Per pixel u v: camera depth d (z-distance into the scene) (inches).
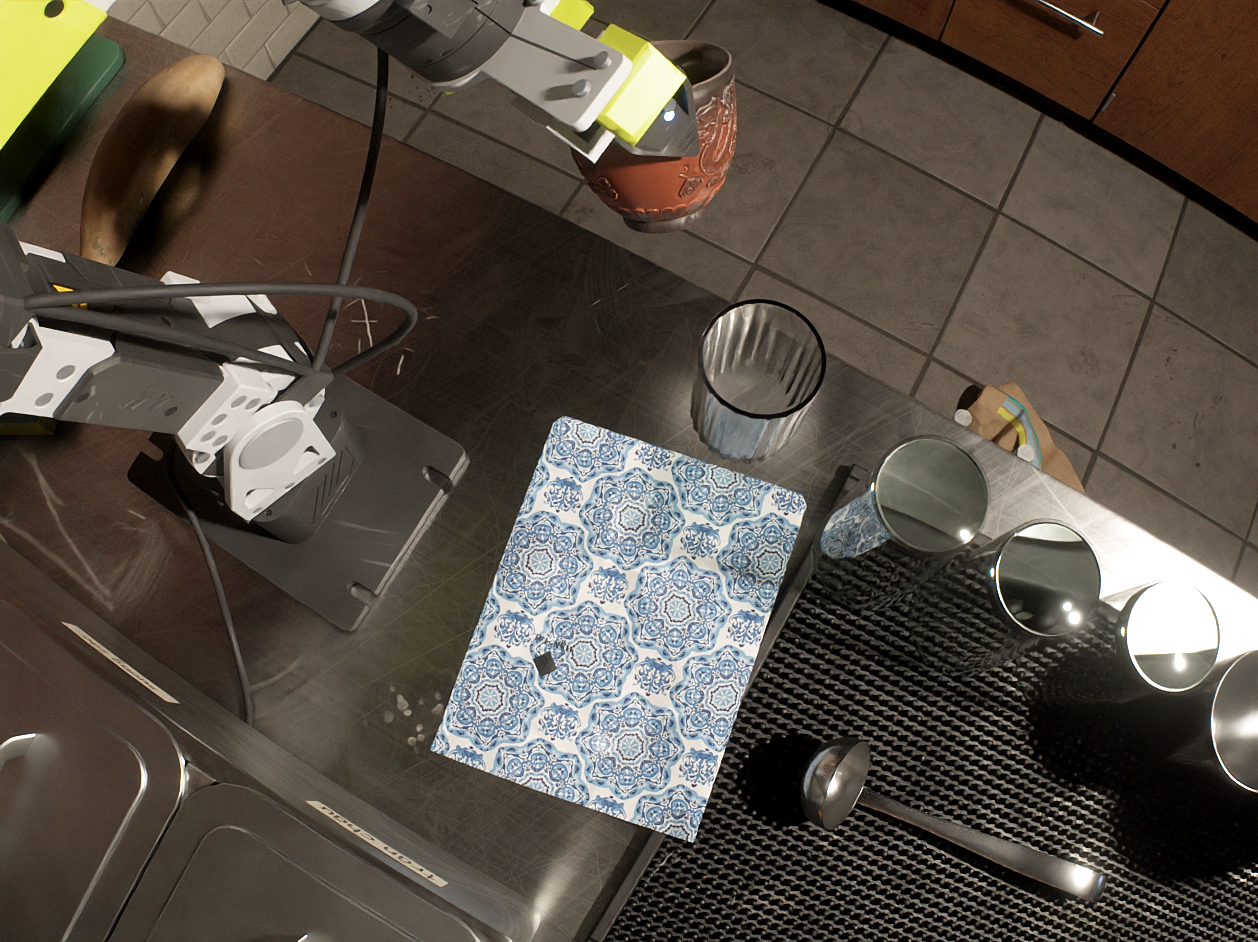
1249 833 21.90
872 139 68.03
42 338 13.17
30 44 9.04
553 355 25.72
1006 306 64.87
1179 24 52.25
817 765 21.10
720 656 23.53
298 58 69.79
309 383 19.38
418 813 22.78
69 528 24.43
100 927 16.76
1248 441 62.65
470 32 13.18
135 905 16.91
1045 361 63.89
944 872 22.08
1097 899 20.99
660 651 23.77
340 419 22.47
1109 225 66.68
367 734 23.24
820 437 25.22
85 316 13.09
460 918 17.21
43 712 17.73
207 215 26.79
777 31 70.46
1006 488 24.91
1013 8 59.03
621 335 25.87
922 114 68.69
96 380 14.64
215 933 16.74
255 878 17.05
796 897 21.93
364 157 27.24
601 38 12.85
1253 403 63.39
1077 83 61.66
